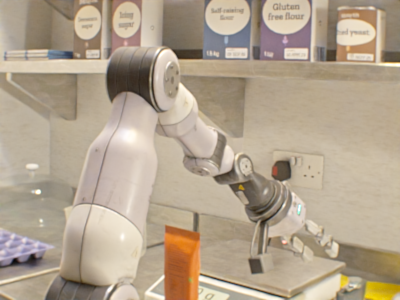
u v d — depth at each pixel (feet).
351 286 3.115
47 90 6.500
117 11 5.468
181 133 2.196
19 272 4.392
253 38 4.624
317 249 4.917
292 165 5.075
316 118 4.938
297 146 5.070
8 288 4.039
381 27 3.986
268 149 5.255
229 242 4.458
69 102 6.750
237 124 5.323
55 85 6.576
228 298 3.582
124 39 5.413
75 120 6.866
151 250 5.141
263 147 5.286
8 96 6.690
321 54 4.374
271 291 3.527
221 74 4.291
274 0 4.397
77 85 6.807
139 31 5.262
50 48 7.070
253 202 2.699
